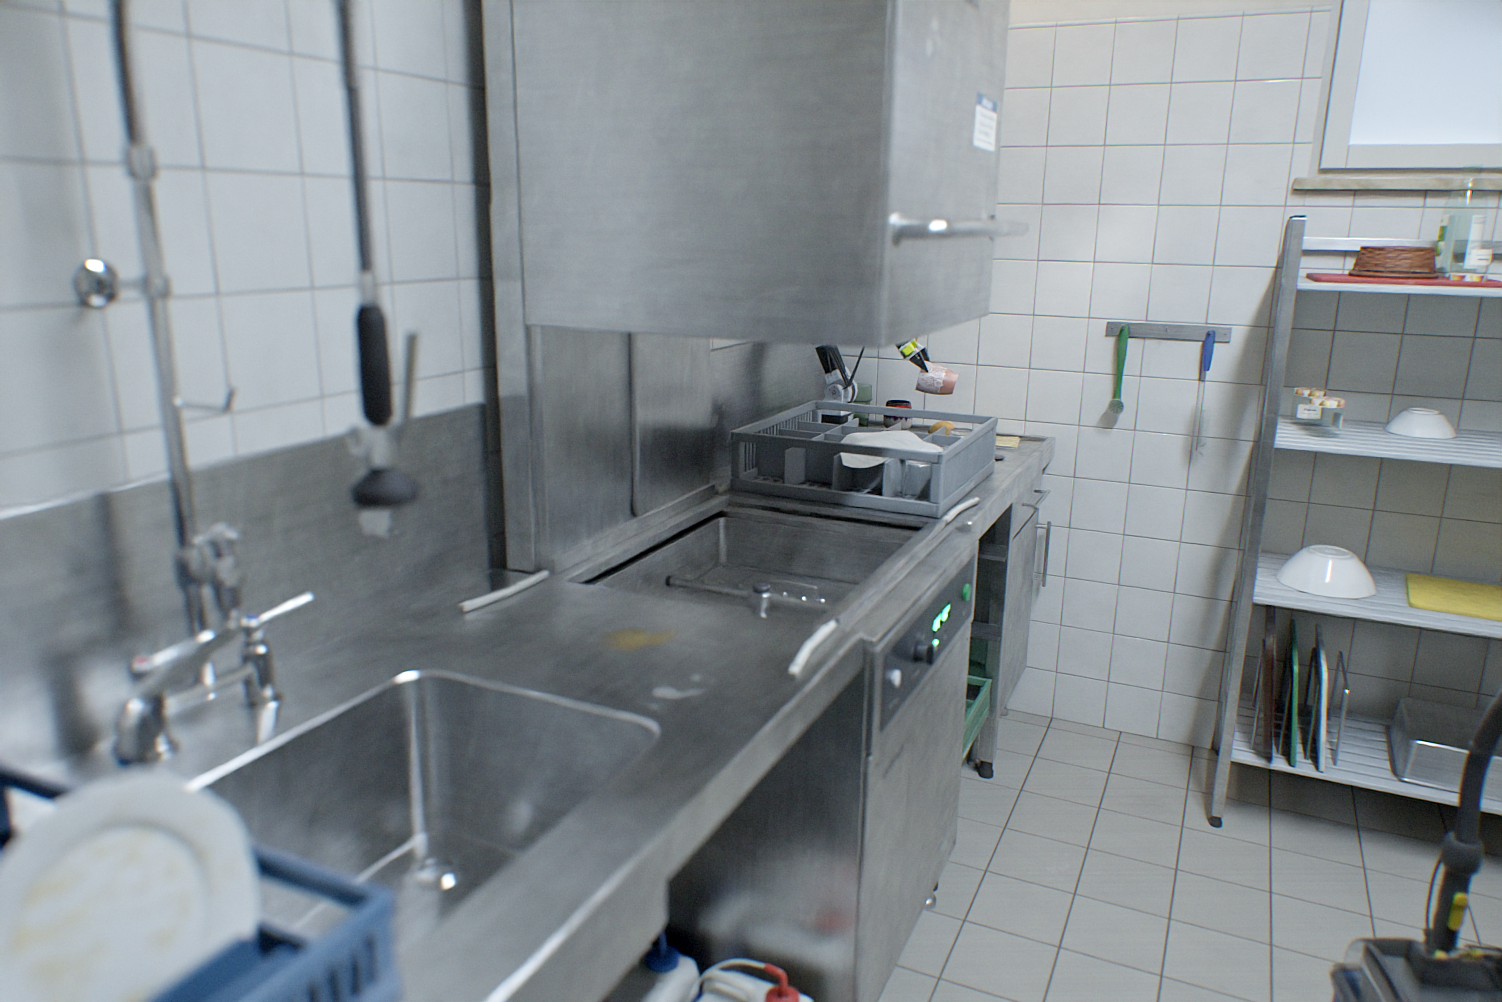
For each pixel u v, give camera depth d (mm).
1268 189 2729
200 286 1332
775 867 1798
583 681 1448
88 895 754
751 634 1620
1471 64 2658
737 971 1884
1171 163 2809
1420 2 2672
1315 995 2124
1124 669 3164
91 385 1221
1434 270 2405
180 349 1318
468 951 915
